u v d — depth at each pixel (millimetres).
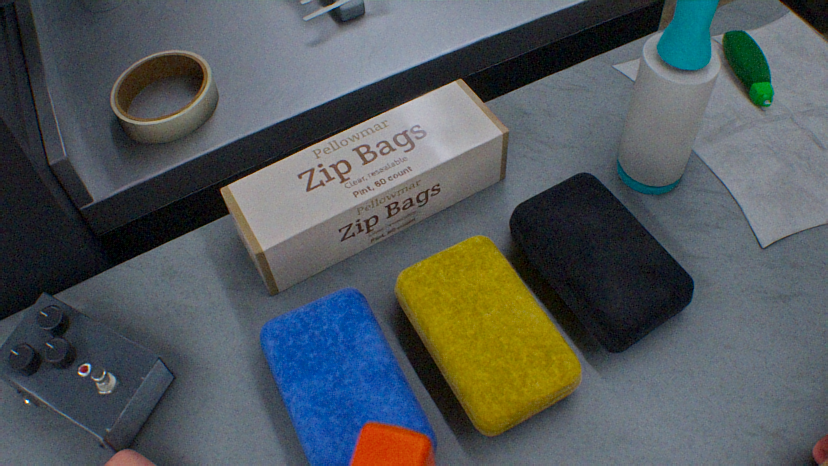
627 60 644
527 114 608
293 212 490
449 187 536
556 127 599
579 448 443
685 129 494
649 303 461
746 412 450
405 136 525
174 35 660
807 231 529
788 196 548
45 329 449
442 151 515
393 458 291
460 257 487
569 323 495
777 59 641
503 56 668
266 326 464
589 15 685
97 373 426
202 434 457
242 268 531
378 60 625
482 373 439
